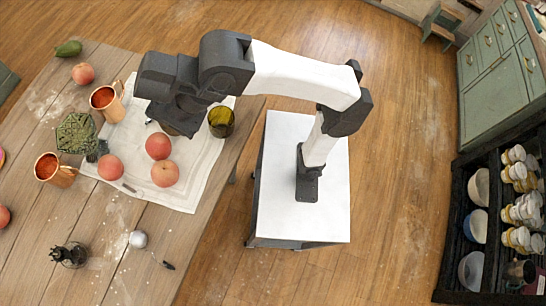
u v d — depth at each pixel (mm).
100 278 610
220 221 1483
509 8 1423
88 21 1975
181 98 372
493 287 1013
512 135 1218
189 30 1998
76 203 674
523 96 1179
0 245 591
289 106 1807
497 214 1168
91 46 887
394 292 1414
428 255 1514
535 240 992
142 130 777
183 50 1911
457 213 1535
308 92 381
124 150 747
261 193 800
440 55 2246
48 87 803
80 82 776
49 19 1968
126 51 888
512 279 971
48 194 671
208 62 298
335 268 1445
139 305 599
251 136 1695
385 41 2196
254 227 1275
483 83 1624
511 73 1327
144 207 695
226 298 1331
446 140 1862
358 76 419
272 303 1344
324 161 669
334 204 809
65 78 823
